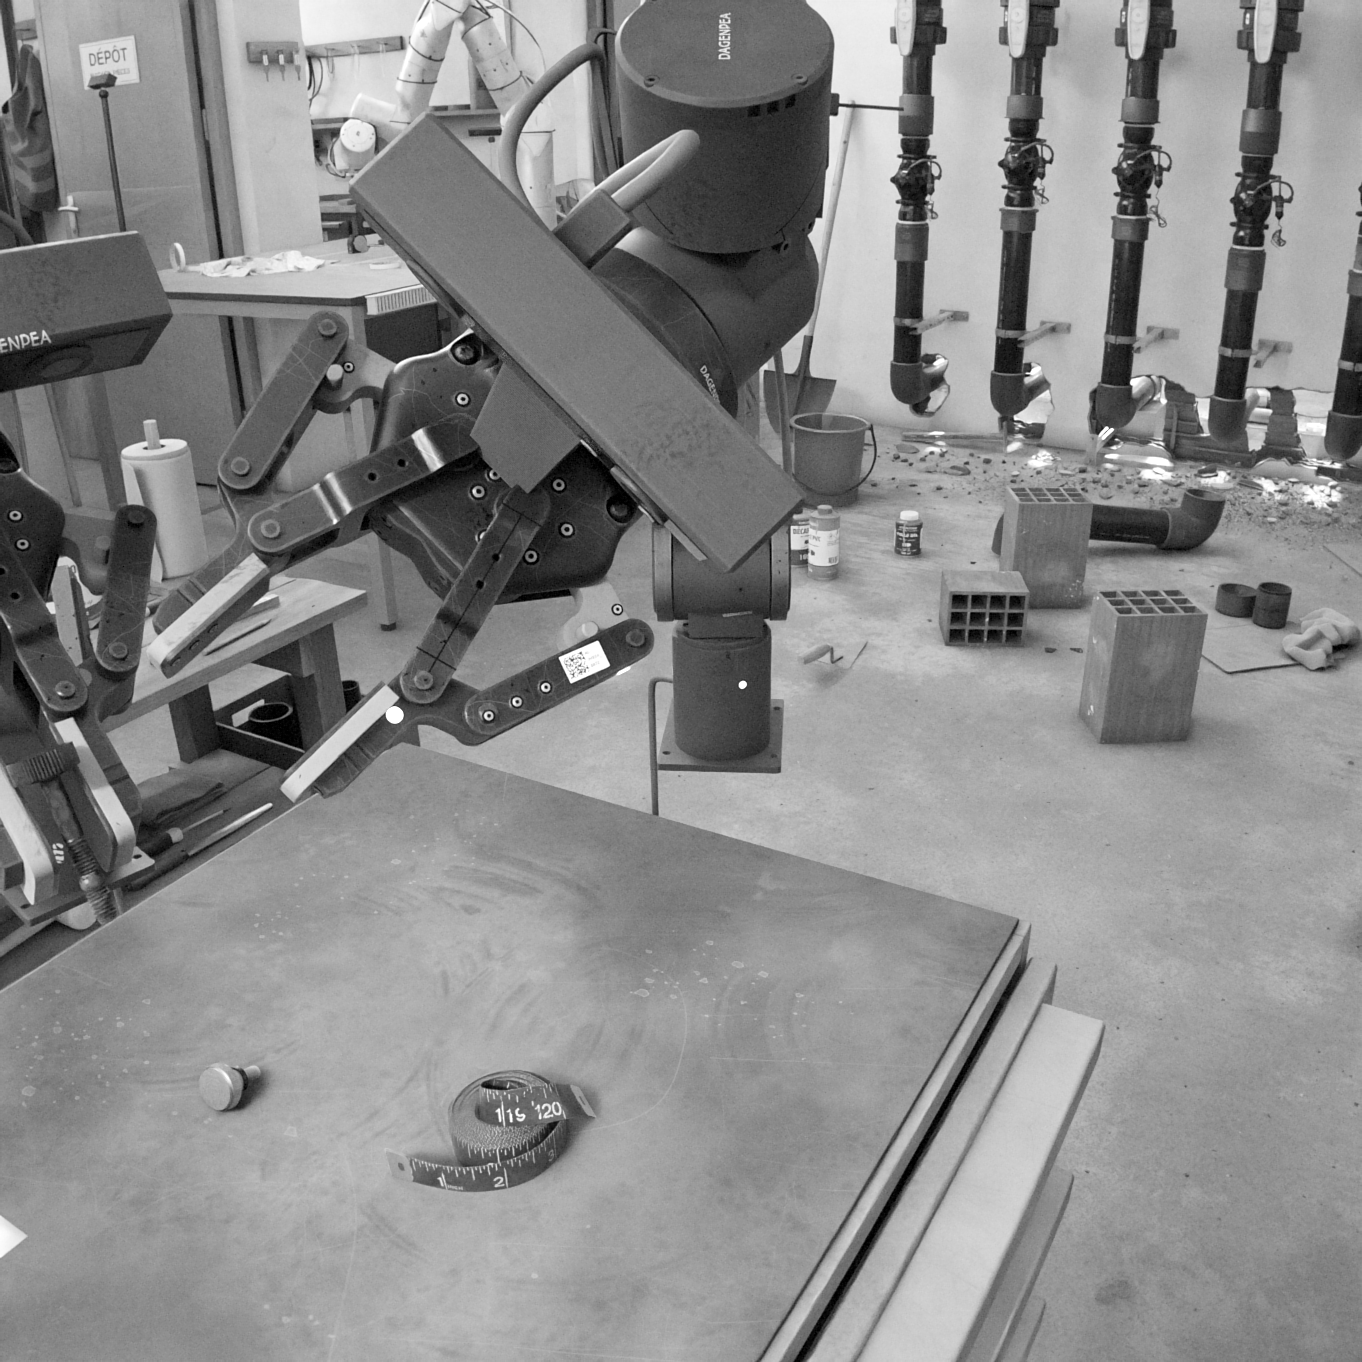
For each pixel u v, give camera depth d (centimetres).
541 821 76.2
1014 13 402.2
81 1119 53.4
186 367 443.8
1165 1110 169.8
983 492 435.6
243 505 33.1
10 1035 58.4
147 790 221.7
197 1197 49.6
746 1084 55.5
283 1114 54.0
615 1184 50.4
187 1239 47.6
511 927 66.5
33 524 34.4
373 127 346.8
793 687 295.9
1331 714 277.7
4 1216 48.2
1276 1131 164.8
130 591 34.6
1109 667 259.8
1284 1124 165.8
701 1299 45.2
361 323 298.0
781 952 64.1
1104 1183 158.4
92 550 35.6
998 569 365.6
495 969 63.3
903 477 453.5
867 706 286.2
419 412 34.8
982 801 247.2
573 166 549.0
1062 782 253.2
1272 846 229.4
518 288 27.6
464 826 75.8
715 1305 44.9
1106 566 367.0
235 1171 50.9
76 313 29.1
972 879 222.9
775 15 32.7
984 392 497.5
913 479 451.0
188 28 384.8
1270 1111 168.3
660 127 32.2
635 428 28.1
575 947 64.8
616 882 70.2
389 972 63.1
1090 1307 141.1
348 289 306.0
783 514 28.5
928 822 240.6
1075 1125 168.1
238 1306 44.7
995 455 479.9
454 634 33.9
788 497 28.5
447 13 328.5
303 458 453.7
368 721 32.9
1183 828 236.1
